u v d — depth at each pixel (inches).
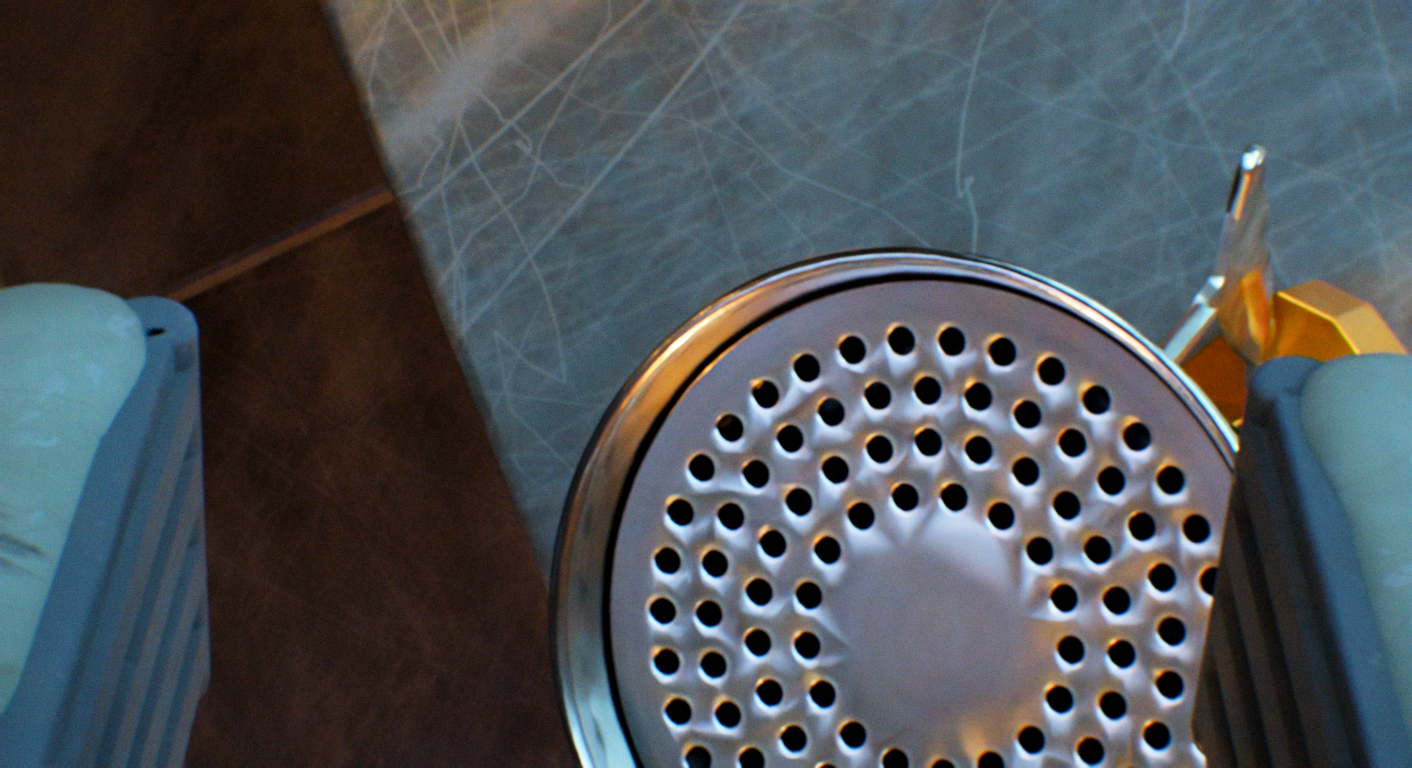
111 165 53.71
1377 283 11.49
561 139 12.69
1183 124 11.71
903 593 8.53
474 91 12.82
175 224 53.33
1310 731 5.12
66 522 5.15
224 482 53.47
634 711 8.83
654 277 12.59
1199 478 8.15
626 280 12.64
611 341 12.69
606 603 8.83
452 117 12.87
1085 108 11.85
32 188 54.38
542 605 51.38
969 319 8.35
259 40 52.36
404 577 52.31
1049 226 11.95
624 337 12.67
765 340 8.57
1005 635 8.43
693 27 12.42
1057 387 8.28
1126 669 8.29
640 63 12.53
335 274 52.24
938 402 8.42
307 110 52.14
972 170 12.04
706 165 12.46
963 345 8.52
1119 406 8.22
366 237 51.95
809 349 8.53
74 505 5.19
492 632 51.78
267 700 53.57
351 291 52.16
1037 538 8.53
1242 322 10.42
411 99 12.93
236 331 53.08
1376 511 5.32
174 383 5.62
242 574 53.51
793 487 8.60
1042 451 8.32
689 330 8.47
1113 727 8.33
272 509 53.15
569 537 8.67
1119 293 11.87
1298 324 10.83
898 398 8.46
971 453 8.58
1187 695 8.23
